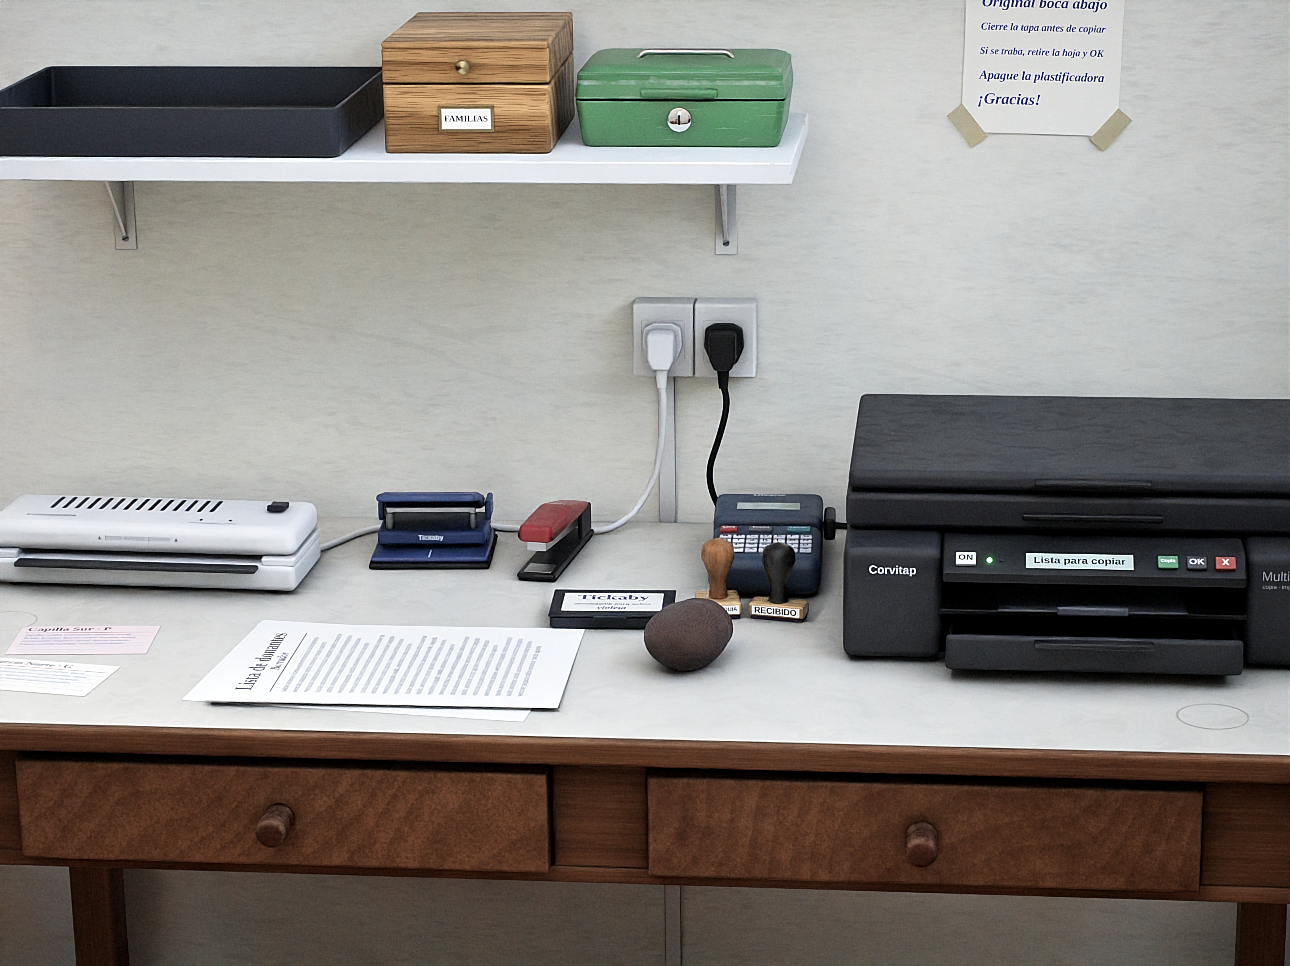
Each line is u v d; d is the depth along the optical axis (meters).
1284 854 2.424
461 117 2.680
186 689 2.553
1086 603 2.572
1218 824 2.423
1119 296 2.902
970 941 3.109
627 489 3.010
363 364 3.002
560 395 2.990
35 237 3.001
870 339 2.940
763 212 2.916
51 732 2.476
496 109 2.676
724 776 2.442
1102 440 2.680
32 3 2.934
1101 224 2.884
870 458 2.635
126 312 3.013
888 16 2.849
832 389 2.958
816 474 2.985
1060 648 2.509
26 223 2.998
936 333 2.931
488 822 2.468
